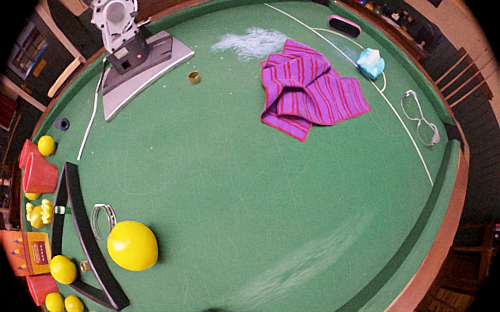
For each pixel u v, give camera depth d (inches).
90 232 5.71
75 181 6.52
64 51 19.00
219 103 8.75
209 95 8.96
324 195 7.11
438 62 20.36
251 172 7.48
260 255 6.26
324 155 7.77
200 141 7.98
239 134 8.10
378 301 3.73
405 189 7.04
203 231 6.58
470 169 18.03
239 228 6.66
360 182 7.29
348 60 10.68
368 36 13.54
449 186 5.37
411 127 8.65
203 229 6.61
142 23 11.82
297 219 6.78
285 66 8.12
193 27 12.39
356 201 6.97
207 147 7.88
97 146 7.96
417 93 10.36
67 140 8.25
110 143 8.01
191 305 5.22
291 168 7.55
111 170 7.41
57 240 4.60
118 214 6.58
